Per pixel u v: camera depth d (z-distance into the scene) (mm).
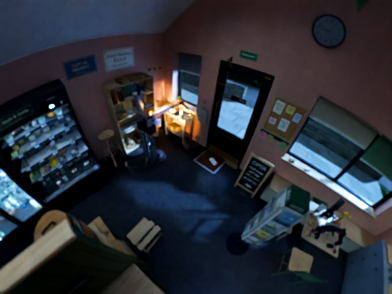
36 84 1319
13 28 567
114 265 875
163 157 3253
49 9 717
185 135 3670
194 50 2431
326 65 1330
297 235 2187
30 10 562
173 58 2836
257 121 2478
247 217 2453
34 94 1139
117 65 2270
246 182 2738
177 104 2896
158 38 2573
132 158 3181
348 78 1219
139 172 2927
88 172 2237
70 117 1952
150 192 2627
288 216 992
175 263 1798
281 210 984
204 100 2930
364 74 1052
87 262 592
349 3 726
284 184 2520
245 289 1573
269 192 2516
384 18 553
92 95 2201
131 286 984
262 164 2443
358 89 1189
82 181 2099
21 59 966
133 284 1002
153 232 1740
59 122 1829
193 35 2255
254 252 1994
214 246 2044
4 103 989
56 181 1966
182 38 2419
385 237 1347
